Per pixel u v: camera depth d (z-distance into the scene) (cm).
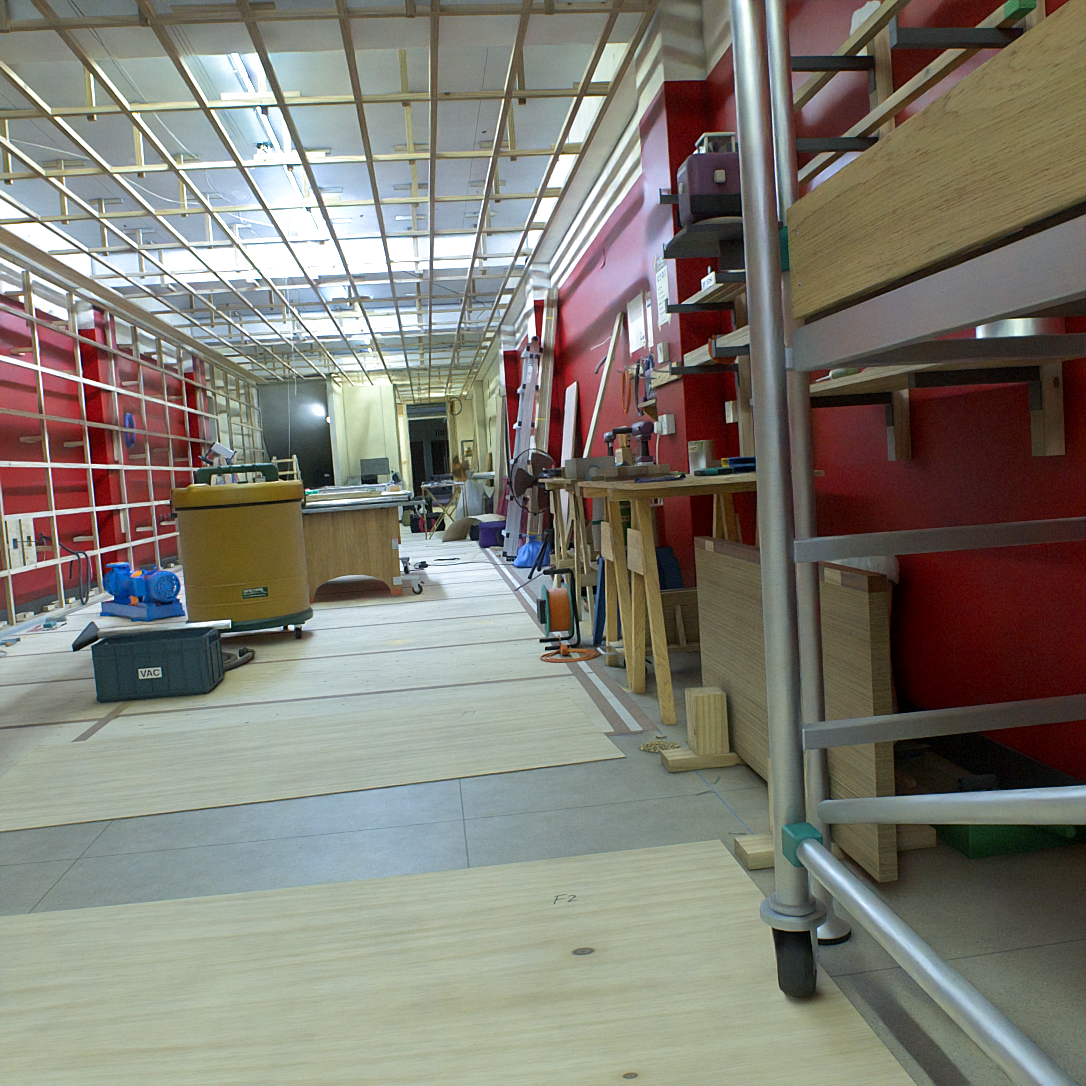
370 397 1960.4
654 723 311.8
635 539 324.3
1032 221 81.6
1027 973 149.5
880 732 141.9
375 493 692.0
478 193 790.6
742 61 132.9
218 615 511.1
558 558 597.7
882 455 278.9
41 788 283.8
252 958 172.2
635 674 350.8
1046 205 78.2
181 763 301.2
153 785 280.0
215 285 916.1
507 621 544.1
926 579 259.1
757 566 232.5
